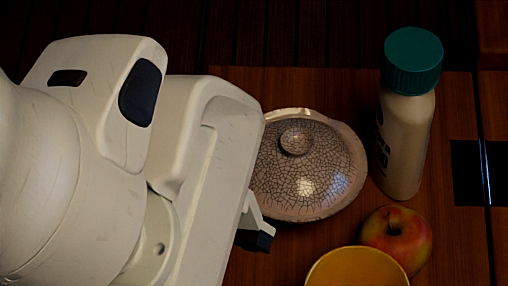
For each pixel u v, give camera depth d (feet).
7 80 1.416
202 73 6.521
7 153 1.370
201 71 6.530
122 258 1.561
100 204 1.507
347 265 2.716
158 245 1.716
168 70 6.534
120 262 1.561
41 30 6.738
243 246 2.058
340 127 3.058
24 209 1.421
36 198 1.428
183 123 1.745
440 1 6.847
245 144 1.914
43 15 6.812
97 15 6.803
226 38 6.679
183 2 6.854
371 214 2.906
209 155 1.843
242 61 6.572
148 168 1.746
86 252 1.510
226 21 6.759
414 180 3.026
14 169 1.391
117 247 1.546
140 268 1.710
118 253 1.552
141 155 1.602
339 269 2.721
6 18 6.803
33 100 1.481
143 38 1.636
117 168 1.554
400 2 6.842
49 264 1.484
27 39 6.697
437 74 2.747
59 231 1.461
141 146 1.609
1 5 6.870
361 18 6.765
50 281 1.513
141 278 1.701
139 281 1.701
